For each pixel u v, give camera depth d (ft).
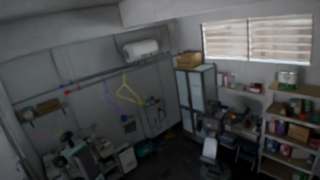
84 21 8.139
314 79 6.685
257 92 8.268
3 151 7.609
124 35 10.632
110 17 8.894
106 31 8.912
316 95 5.945
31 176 6.671
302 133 6.928
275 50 7.734
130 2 8.077
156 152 12.544
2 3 3.844
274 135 7.849
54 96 8.807
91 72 9.808
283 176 8.196
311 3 5.773
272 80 8.198
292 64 7.218
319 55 6.233
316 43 6.174
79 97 9.643
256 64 8.563
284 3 6.570
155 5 6.849
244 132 8.937
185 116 12.453
